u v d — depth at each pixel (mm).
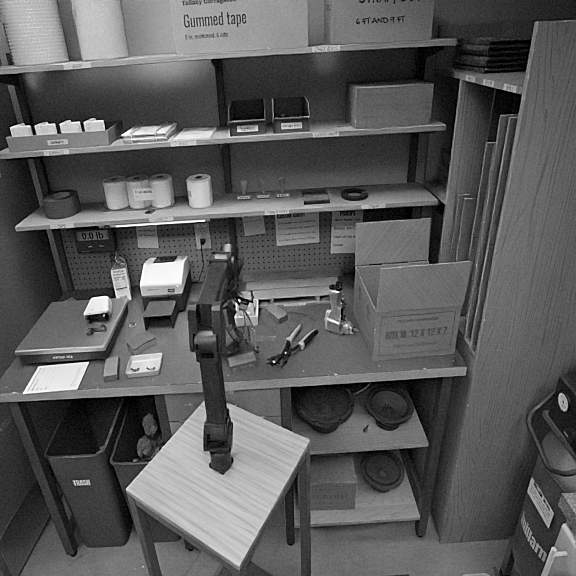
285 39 1463
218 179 1945
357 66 1763
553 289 1379
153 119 1833
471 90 1514
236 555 1006
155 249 2033
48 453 1742
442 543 1905
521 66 1455
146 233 1999
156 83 1774
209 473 1202
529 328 1440
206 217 1711
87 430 2097
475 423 1611
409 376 1512
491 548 1878
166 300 1861
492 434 1637
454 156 1610
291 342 1653
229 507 1111
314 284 1961
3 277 1792
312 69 1764
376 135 1878
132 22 1681
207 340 1051
